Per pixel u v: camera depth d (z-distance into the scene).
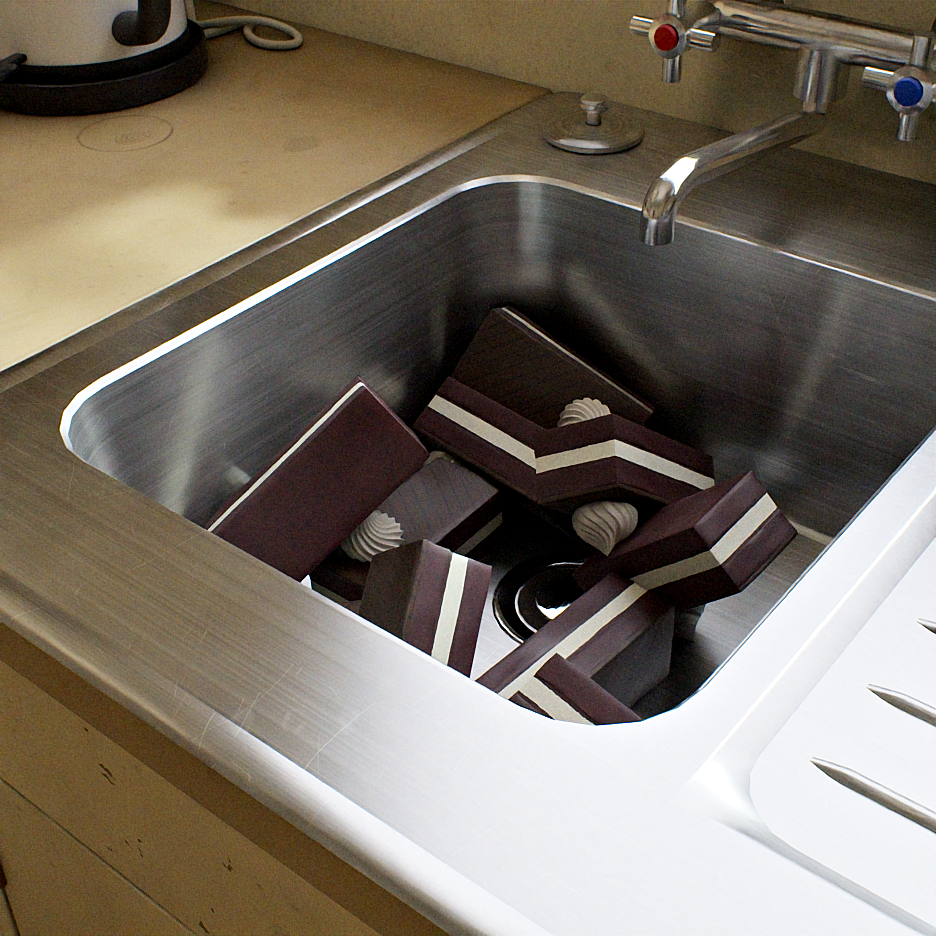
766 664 0.501
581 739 0.473
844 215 0.806
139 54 0.980
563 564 0.816
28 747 0.676
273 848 0.481
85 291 0.757
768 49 0.878
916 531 0.566
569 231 0.865
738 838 0.437
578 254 0.868
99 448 0.680
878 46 0.764
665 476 0.764
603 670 0.675
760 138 0.757
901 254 0.764
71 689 0.534
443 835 0.440
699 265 0.813
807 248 0.772
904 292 0.736
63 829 0.704
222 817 0.497
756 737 0.477
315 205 0.843
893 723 0.485
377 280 0.814
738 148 0.738
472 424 0.841
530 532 0.844
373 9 1.081
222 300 0.736
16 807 0.733
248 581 0.545
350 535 0.752
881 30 0.765
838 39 0.777
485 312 0.904
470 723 0.480
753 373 0.819
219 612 0.531
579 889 0.422
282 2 1.143
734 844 0.435
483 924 0.411
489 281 0.894
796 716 0.488
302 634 0.519
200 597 0.538
